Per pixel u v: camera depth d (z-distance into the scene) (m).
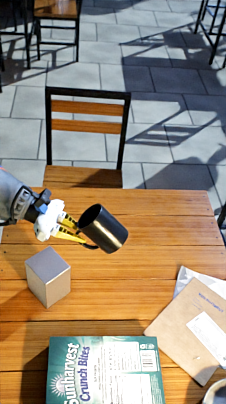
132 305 1.180
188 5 5.086
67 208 1.433
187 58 3.995
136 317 1.154
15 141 2.807
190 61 3.953
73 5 3.545
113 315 1.152
